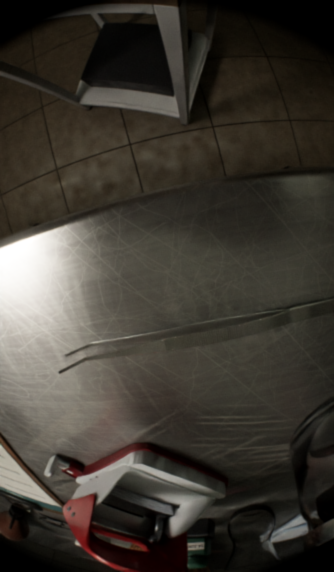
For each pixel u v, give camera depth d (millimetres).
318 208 102
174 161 903
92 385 156
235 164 885
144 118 840
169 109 697
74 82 777
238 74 722
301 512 258
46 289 131
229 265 118
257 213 107
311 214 104
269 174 102
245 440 169
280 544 353
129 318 134
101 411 166
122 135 874
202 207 109
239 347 135
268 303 124
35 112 835
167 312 130
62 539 457
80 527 136
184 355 140
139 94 680
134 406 160
